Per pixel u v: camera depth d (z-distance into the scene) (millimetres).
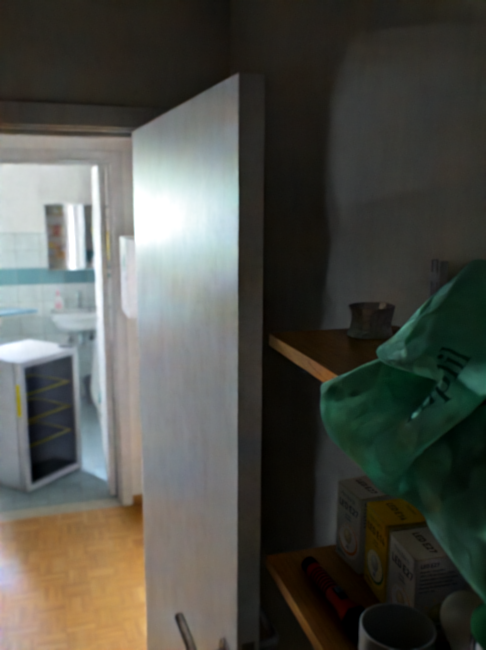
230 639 1115
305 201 1349
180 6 1756
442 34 862
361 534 941
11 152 3355
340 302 1212
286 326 1499
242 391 994
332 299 1245
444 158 873
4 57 1657
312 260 1330
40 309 5797
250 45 1643
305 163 1338
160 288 1513
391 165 1007
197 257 1173
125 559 3345
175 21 1760
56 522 3718
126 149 3530
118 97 1755
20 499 3995
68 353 4222
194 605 1370
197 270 1178
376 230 1064
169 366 1468
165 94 1789
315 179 1293
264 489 1729
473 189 817
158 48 1761
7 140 3350
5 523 3703
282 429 1564
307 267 1358
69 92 1717
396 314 1017
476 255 819
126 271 3327
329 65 1203
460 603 717
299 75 1344
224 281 1022
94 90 1734
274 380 1602
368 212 1087
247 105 912
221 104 982
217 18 1790
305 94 1319
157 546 1767
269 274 1595
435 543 812
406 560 797
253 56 1624
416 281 956
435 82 884
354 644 805
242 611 1070
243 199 936
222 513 1116
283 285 1503
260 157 933
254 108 916
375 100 1044
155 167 1484
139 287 1792
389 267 1030
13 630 2796
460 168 841
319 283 1301
